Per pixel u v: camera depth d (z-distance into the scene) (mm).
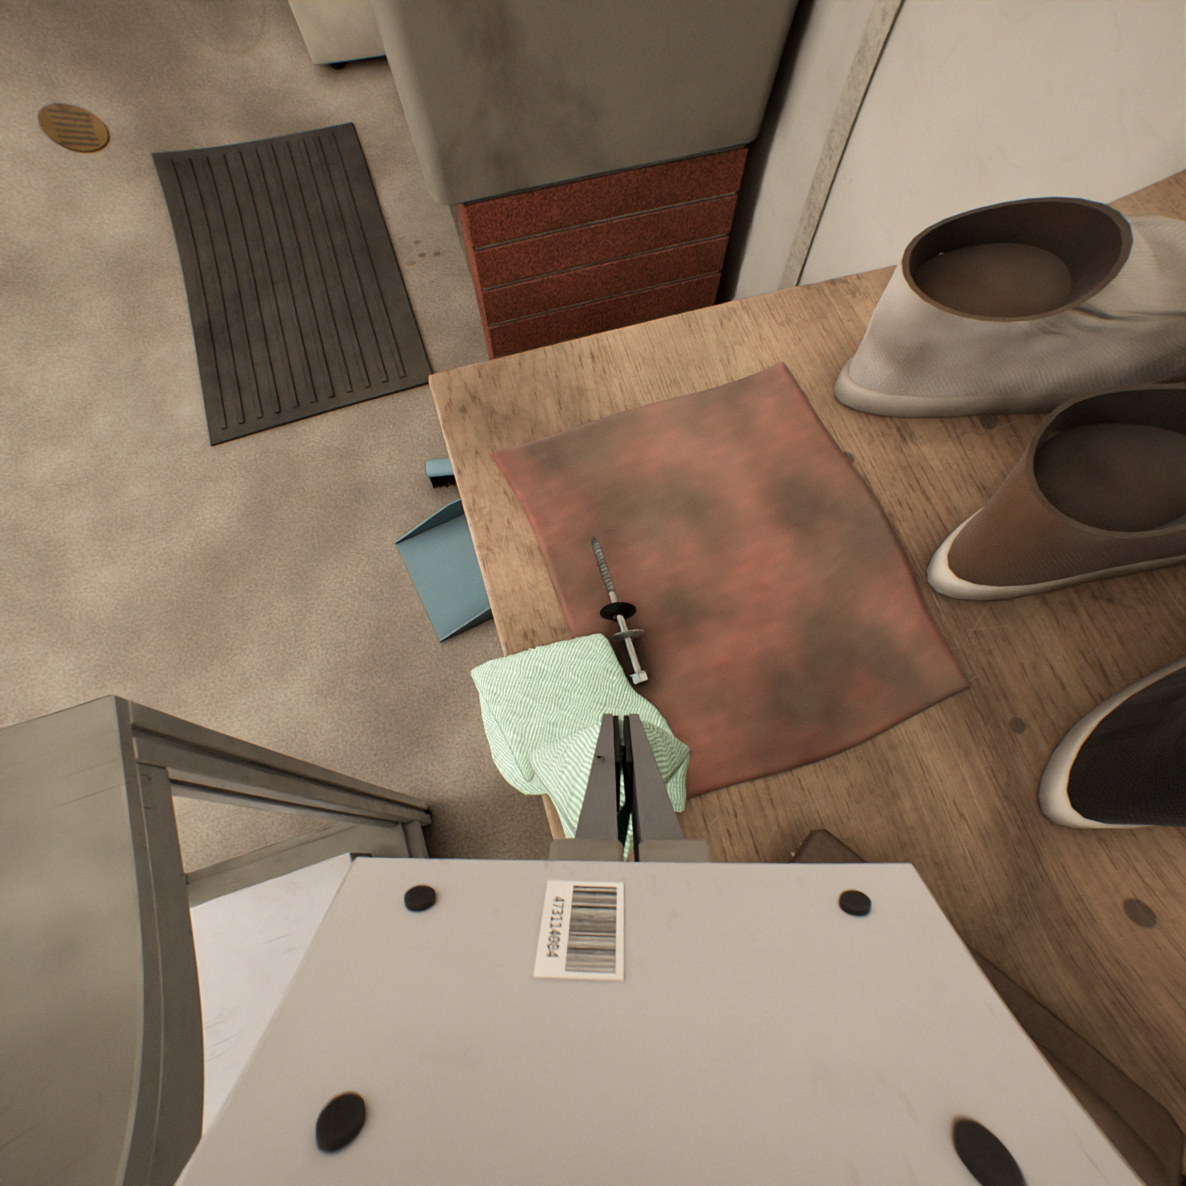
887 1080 99
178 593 1358
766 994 114
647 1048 104
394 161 1773
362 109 1840
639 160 1029
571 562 444
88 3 1890
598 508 458
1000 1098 99
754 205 1206
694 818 391
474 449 474
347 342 1558
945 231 409
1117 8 613
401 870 144
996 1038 107
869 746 405
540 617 432
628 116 955
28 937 365
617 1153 90
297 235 1673
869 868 145
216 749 520
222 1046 877
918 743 406
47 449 1472
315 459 1462
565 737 292
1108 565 410
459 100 866
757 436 477
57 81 1812
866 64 839
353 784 827
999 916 373
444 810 1218
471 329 1580
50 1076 347
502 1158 89
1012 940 369
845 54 878
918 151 794
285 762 643
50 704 1281
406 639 1326
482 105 881
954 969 118
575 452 473
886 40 810
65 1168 337
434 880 141
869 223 913
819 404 487
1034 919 372
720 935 127
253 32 1912
